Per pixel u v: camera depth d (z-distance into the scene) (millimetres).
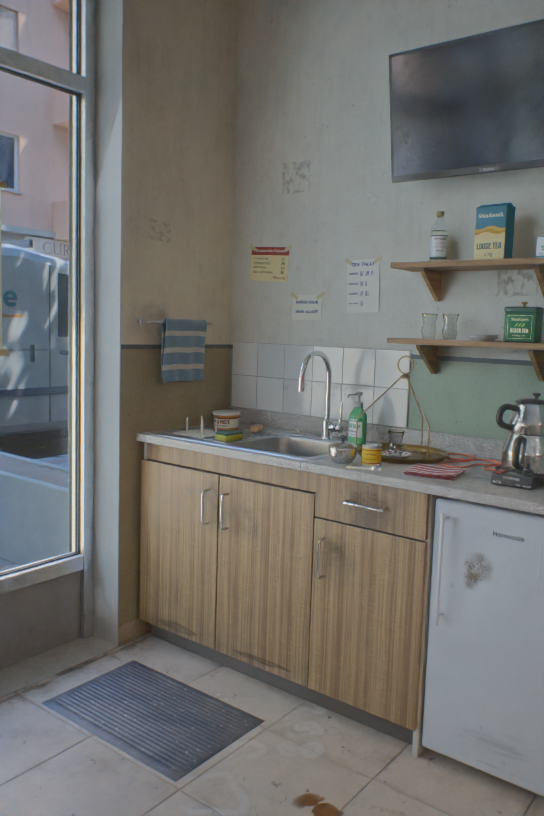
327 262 2921
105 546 2902
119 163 2697
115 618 2894
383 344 2787
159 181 2843
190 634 2761
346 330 2887
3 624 2665
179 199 2939
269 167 3069
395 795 2021
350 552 2282
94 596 2969
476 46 2296
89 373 2851
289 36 2961
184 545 2748
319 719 2402
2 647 2670
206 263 3102
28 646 2762
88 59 2712
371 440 2826
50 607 2828
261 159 3093
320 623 2374
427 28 2590
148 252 2831
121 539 2856
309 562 2385
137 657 2804
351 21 2779
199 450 2636
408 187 2678
